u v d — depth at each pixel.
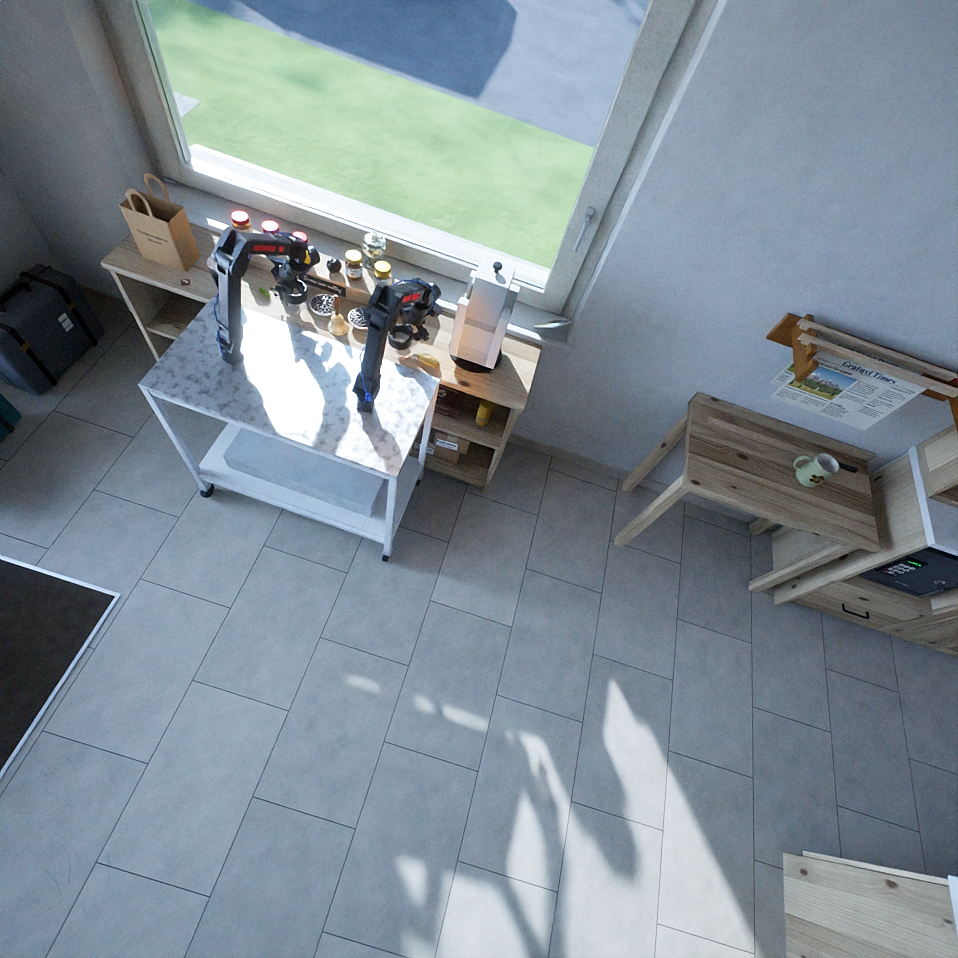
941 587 2.229
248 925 1.739
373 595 2.339
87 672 1.993
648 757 2.233
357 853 1.886
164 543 2.275
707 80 1.349
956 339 1.745
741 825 2.174
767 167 1.476
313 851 1.865
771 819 2.208
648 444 2.611
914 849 2.260
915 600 2.390
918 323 1.734
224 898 1.759
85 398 2.529
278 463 2.210
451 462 2.635
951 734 2.551
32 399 2.475
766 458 2.188
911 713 2.564
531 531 2.645
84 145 2.021
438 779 2.045
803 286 1.733
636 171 1.703
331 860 1.862
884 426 2.127
